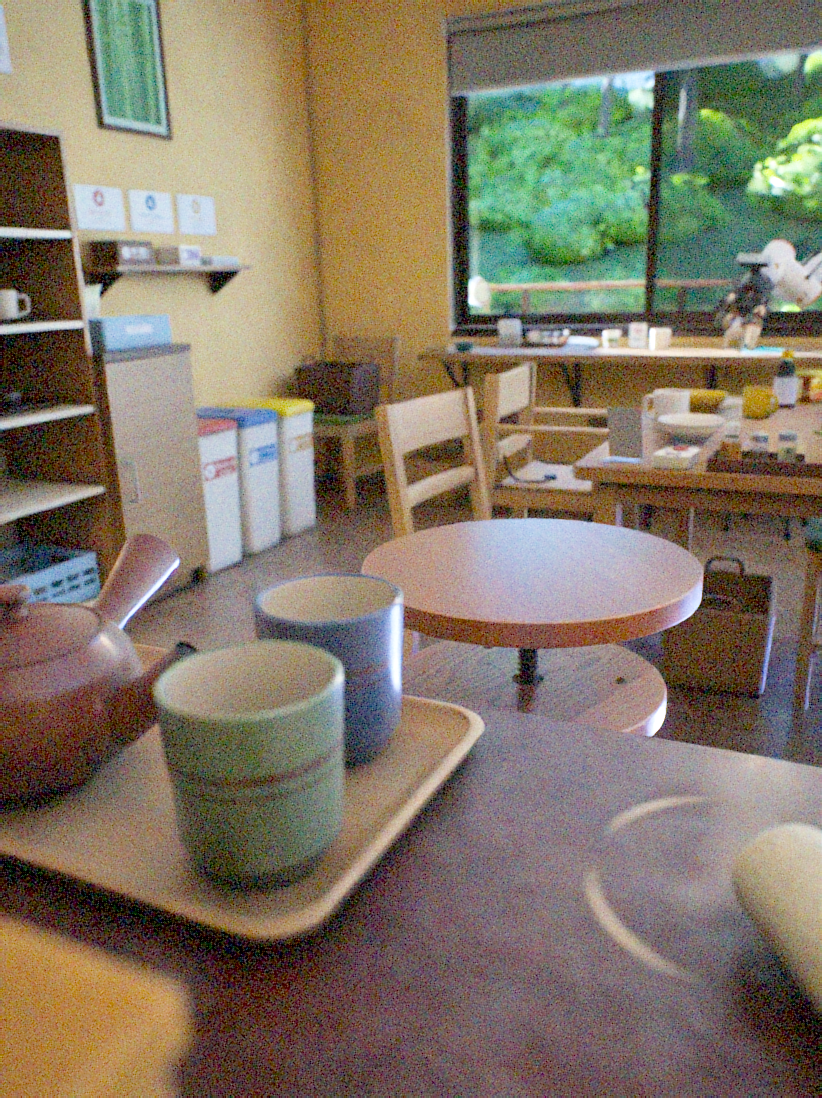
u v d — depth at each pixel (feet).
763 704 7.654
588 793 1.299
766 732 7.192
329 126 14.914
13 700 1.180
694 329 13.406
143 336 9.907
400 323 15.320
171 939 1.035
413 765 1.350
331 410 14.463
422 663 3.903
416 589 3.298
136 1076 0.376
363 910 1.073
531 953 0.997
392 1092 0.832
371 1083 0.842
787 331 12.881
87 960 0.415
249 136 13.637
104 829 1.214
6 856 1.154
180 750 1.017
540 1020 0.907
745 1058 0.856
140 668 1.360
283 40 14.172
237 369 13.921
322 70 14.707
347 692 1.282
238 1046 0.887
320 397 14.496
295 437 12.859
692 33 12.334
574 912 1.058
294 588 1.428
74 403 9.506
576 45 12.994
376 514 14.201
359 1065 0.861
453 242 14.615
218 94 12.909
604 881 1.111
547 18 13.061
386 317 15.401
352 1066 0.861
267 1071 0.858
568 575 3.400
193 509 10.792
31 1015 0.385
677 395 6.734
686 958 0.983
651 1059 0.858
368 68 14.374
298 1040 0.892
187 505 10.686
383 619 1.282
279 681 1.192
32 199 9.012
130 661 1.325
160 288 12.223
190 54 12.311
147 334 9.960
